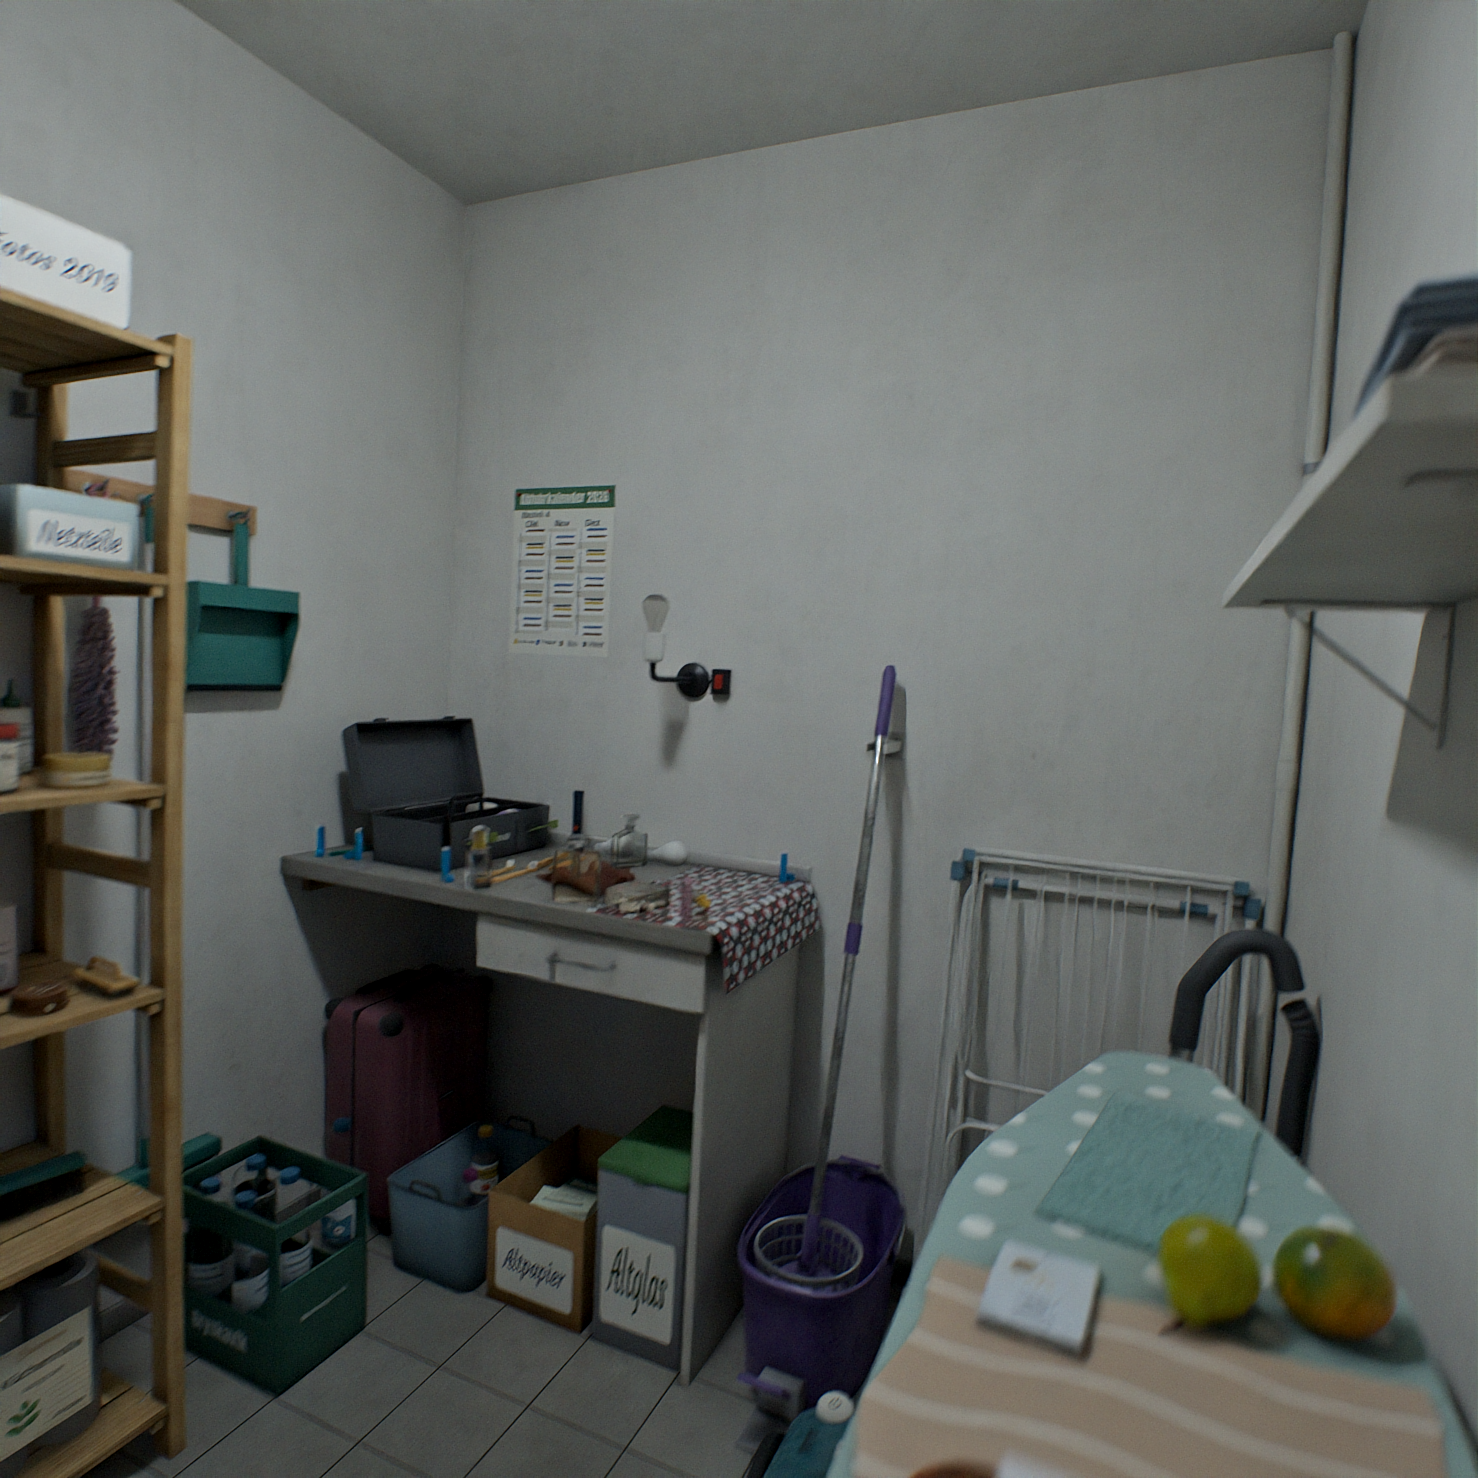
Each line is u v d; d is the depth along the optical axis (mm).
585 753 2348
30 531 1241
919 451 1980
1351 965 1192
